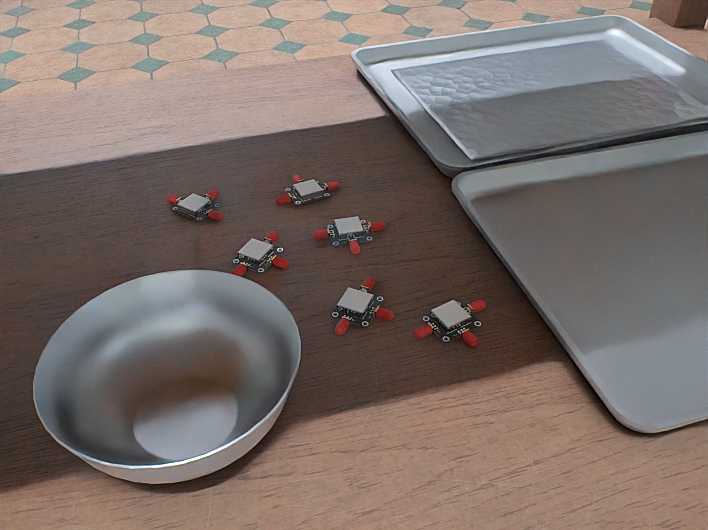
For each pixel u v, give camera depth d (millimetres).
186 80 801
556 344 469
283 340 416
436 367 455
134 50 1379
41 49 1392
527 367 454
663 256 539
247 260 536
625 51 852
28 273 533
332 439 411
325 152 670
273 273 530
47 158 668
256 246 541
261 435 365
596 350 462
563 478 389
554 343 470
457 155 660
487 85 772
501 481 388
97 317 424
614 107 729
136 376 435
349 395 437
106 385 421
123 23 1497
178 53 1363
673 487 383
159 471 333
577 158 621
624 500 377
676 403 427
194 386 440
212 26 1474
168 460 397
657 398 430
